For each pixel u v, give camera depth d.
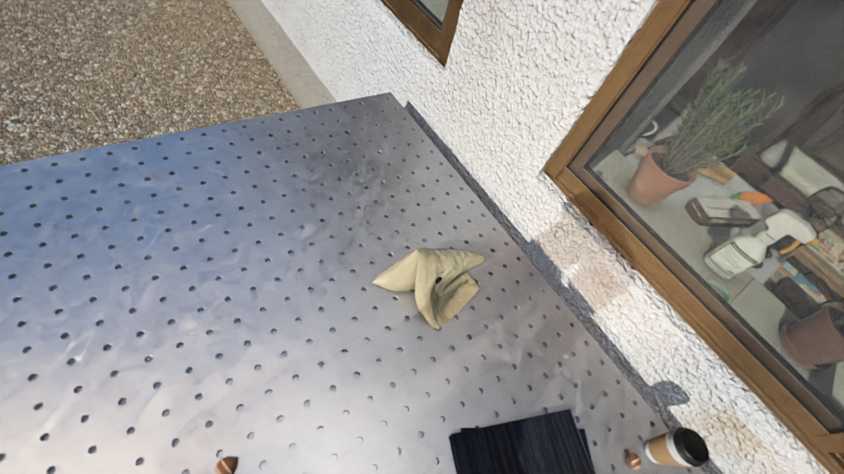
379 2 1.321
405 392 0.733
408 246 0.925
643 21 0.686
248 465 0.612
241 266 0.792
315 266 0.833
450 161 1.279
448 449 0.696
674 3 0.639
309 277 0.815
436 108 1.235
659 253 0.835
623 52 0.736
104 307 0.688
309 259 0.838
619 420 0.806
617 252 0.927
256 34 2.403
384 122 1.147
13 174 0.783
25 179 0.783
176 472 0.586
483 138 1.112
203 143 0.942
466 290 0.885
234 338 0.712
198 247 0.792
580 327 0.911
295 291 0.791
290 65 2.124
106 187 0.817
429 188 1.042
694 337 0.839
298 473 0.622
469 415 0.738
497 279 0.930
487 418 0.743
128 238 0.768
